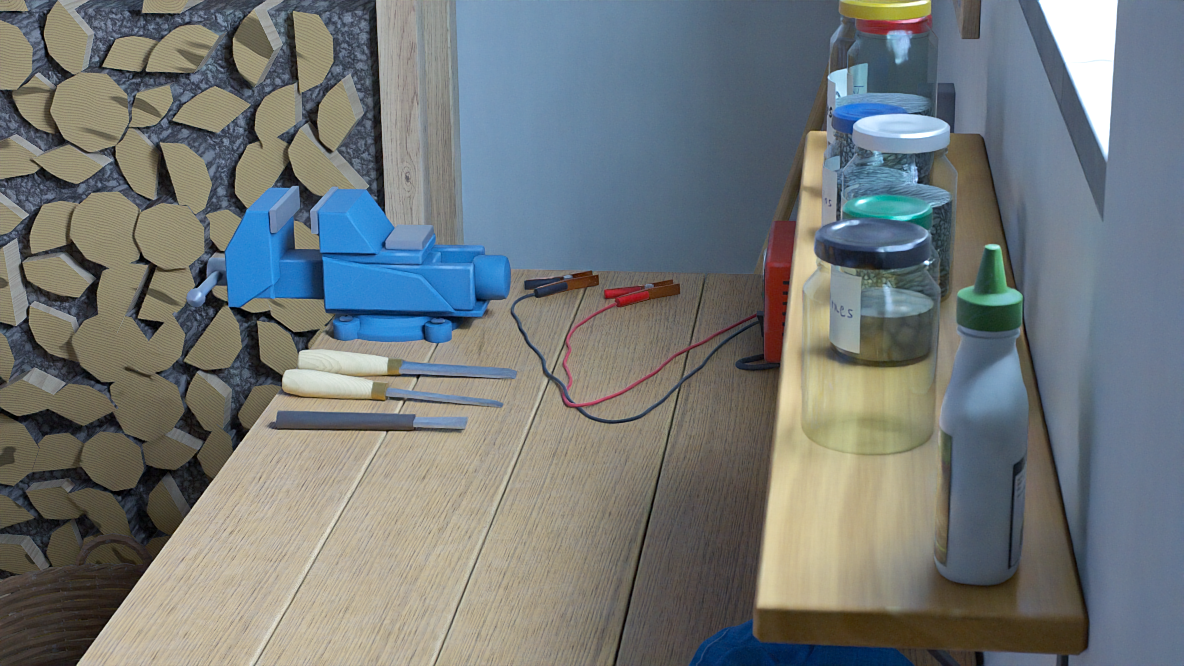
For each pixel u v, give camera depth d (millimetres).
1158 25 858
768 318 2439
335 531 2047
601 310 2660
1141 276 889
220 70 3332
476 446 2248
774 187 3614
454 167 3576
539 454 2224
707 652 1789
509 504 2102
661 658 1792
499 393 2397
